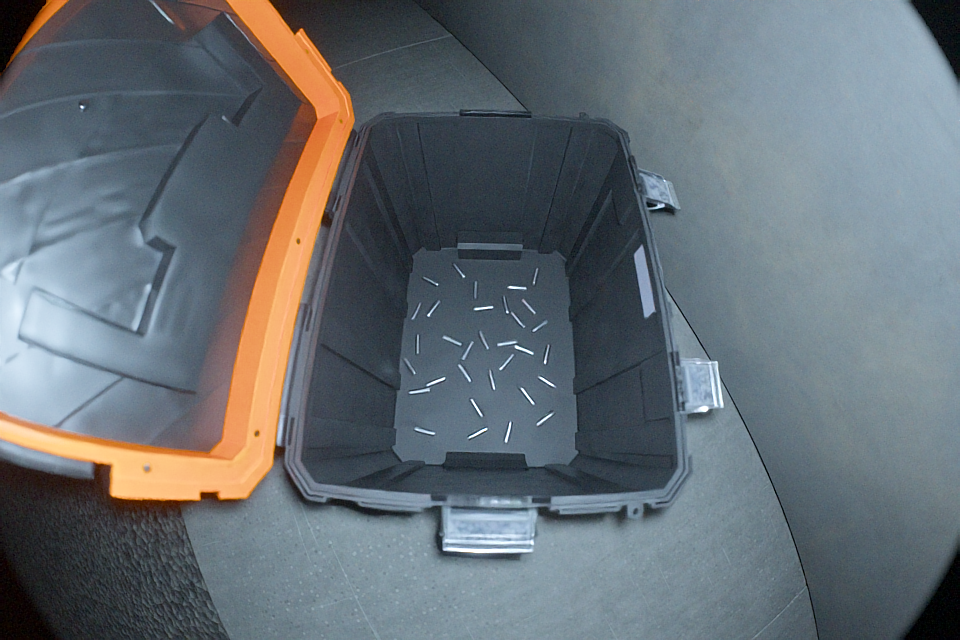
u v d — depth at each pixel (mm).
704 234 448
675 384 228
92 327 107
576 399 504
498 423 493
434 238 563
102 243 124
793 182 281
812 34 171
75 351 97
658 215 527
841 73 167
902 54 90
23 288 77
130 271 143
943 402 145
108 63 102
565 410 499
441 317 554
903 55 89
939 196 119
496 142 369
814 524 356
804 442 368
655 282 263
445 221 529
